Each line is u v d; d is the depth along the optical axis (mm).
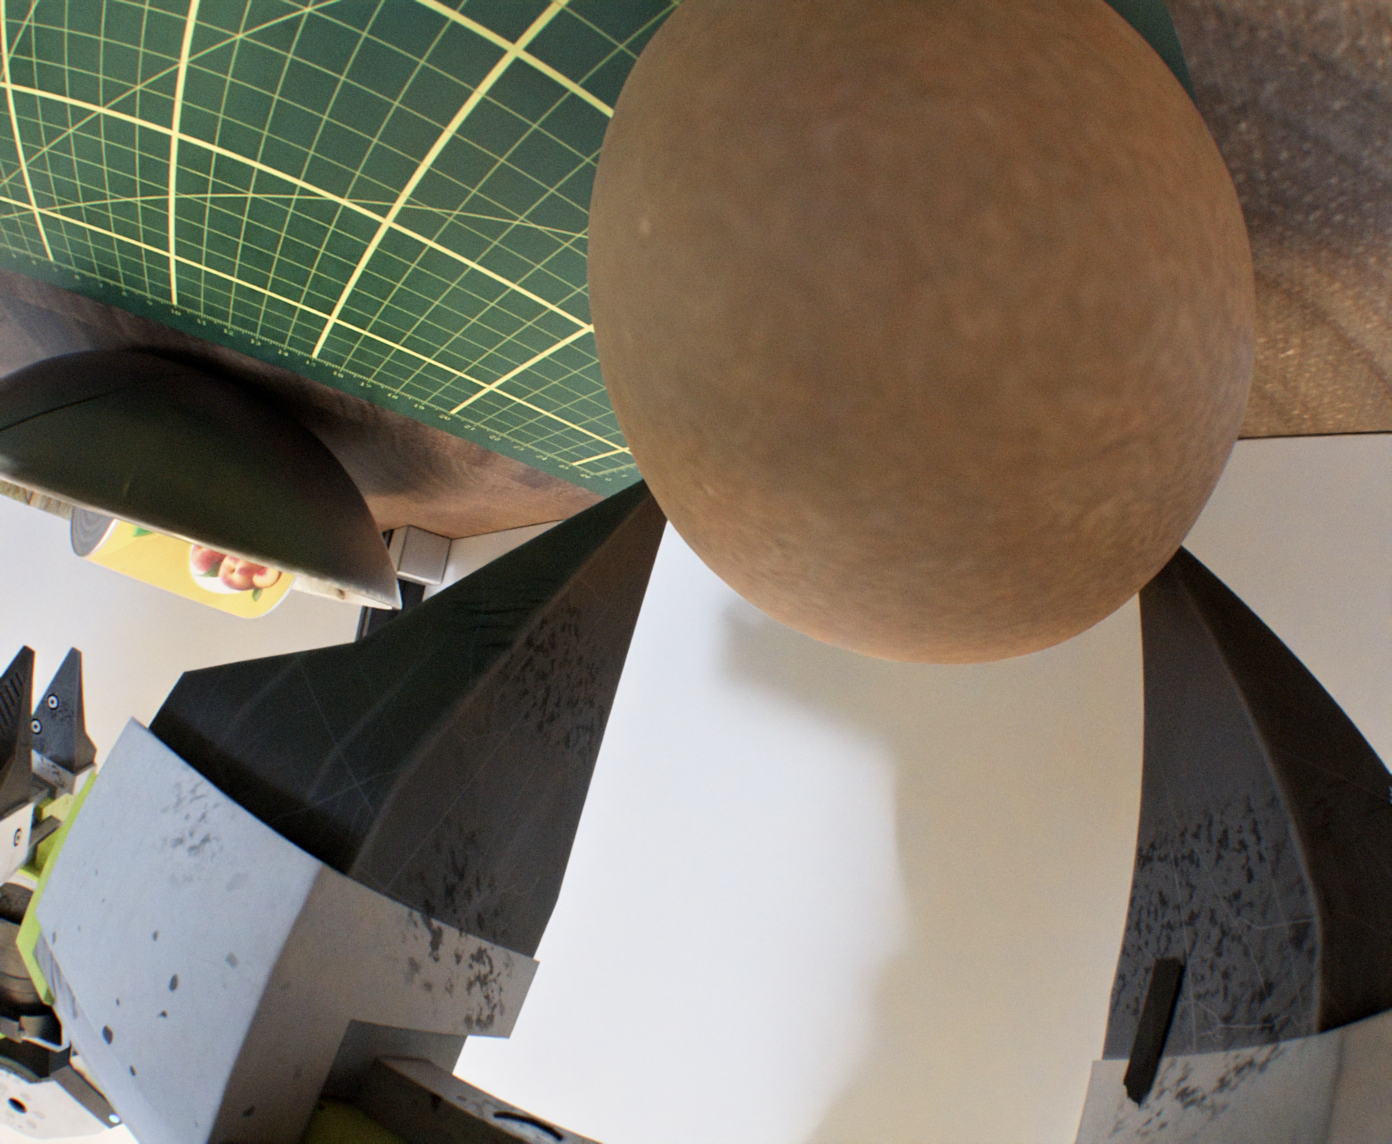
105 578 290
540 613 55
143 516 111
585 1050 200
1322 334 58
